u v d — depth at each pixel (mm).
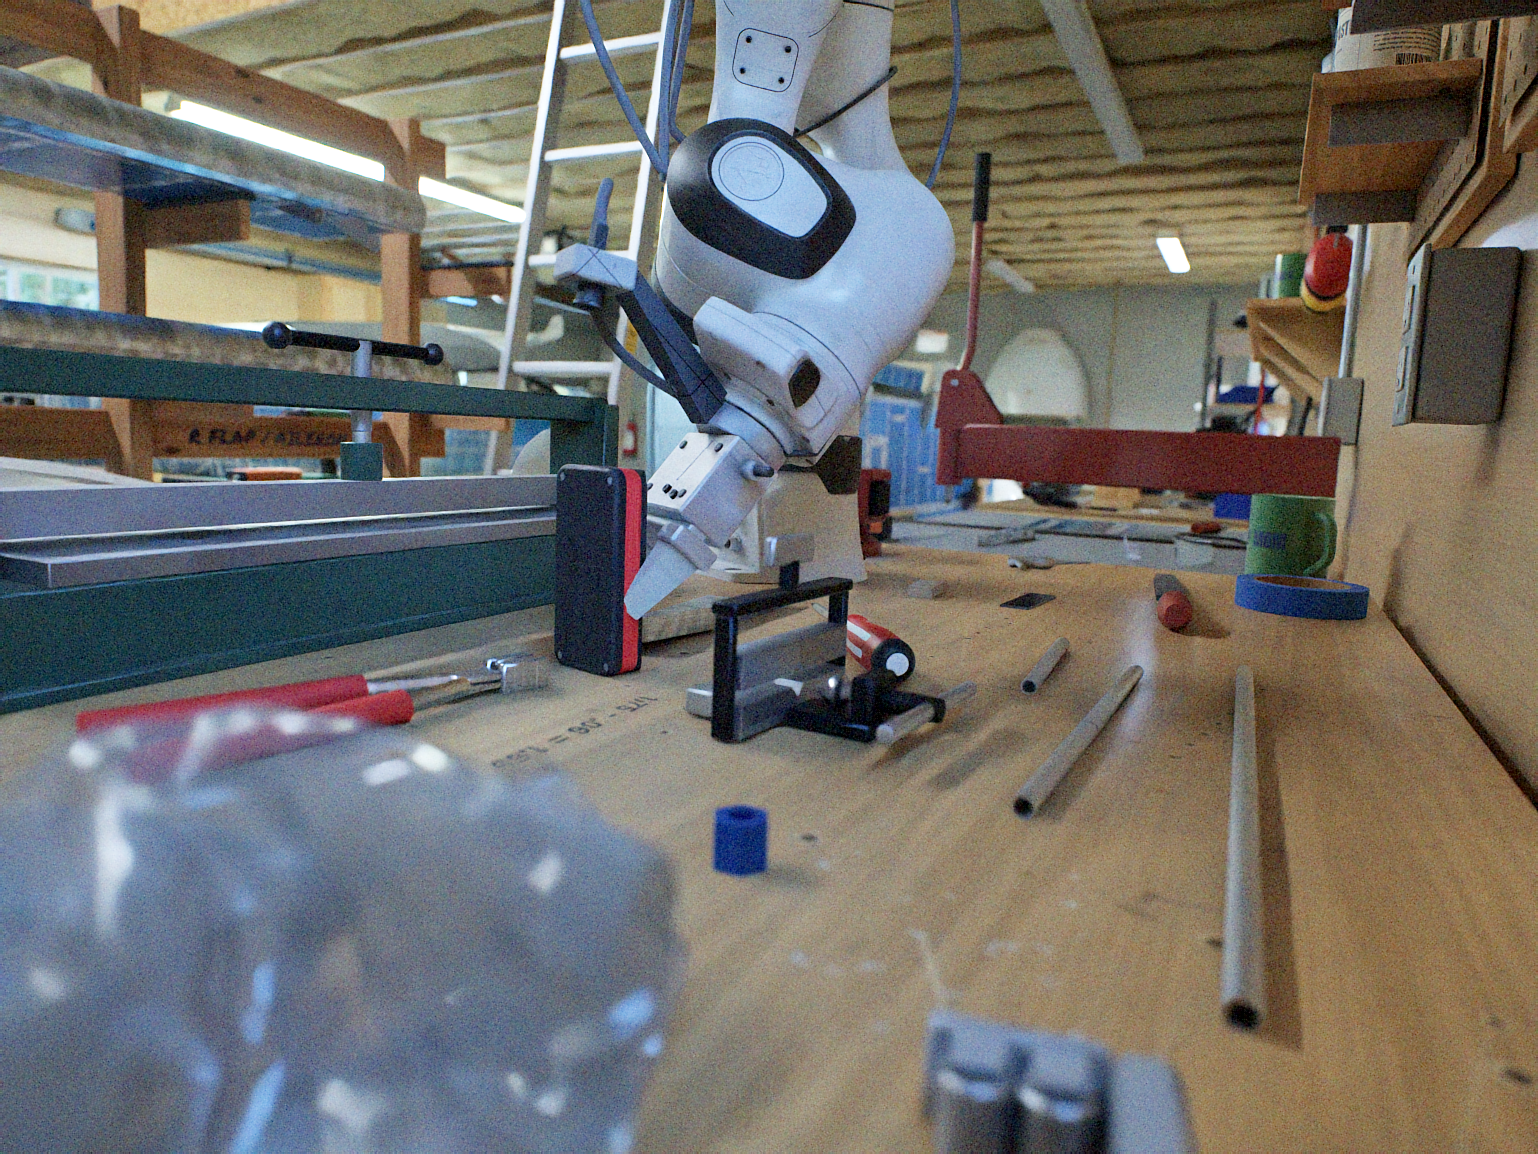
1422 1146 196
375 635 619
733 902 291
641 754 421
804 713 465
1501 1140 199
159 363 532
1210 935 282
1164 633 759
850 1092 207
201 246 6958
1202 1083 215
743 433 568
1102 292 9003
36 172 1515
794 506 930
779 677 464
